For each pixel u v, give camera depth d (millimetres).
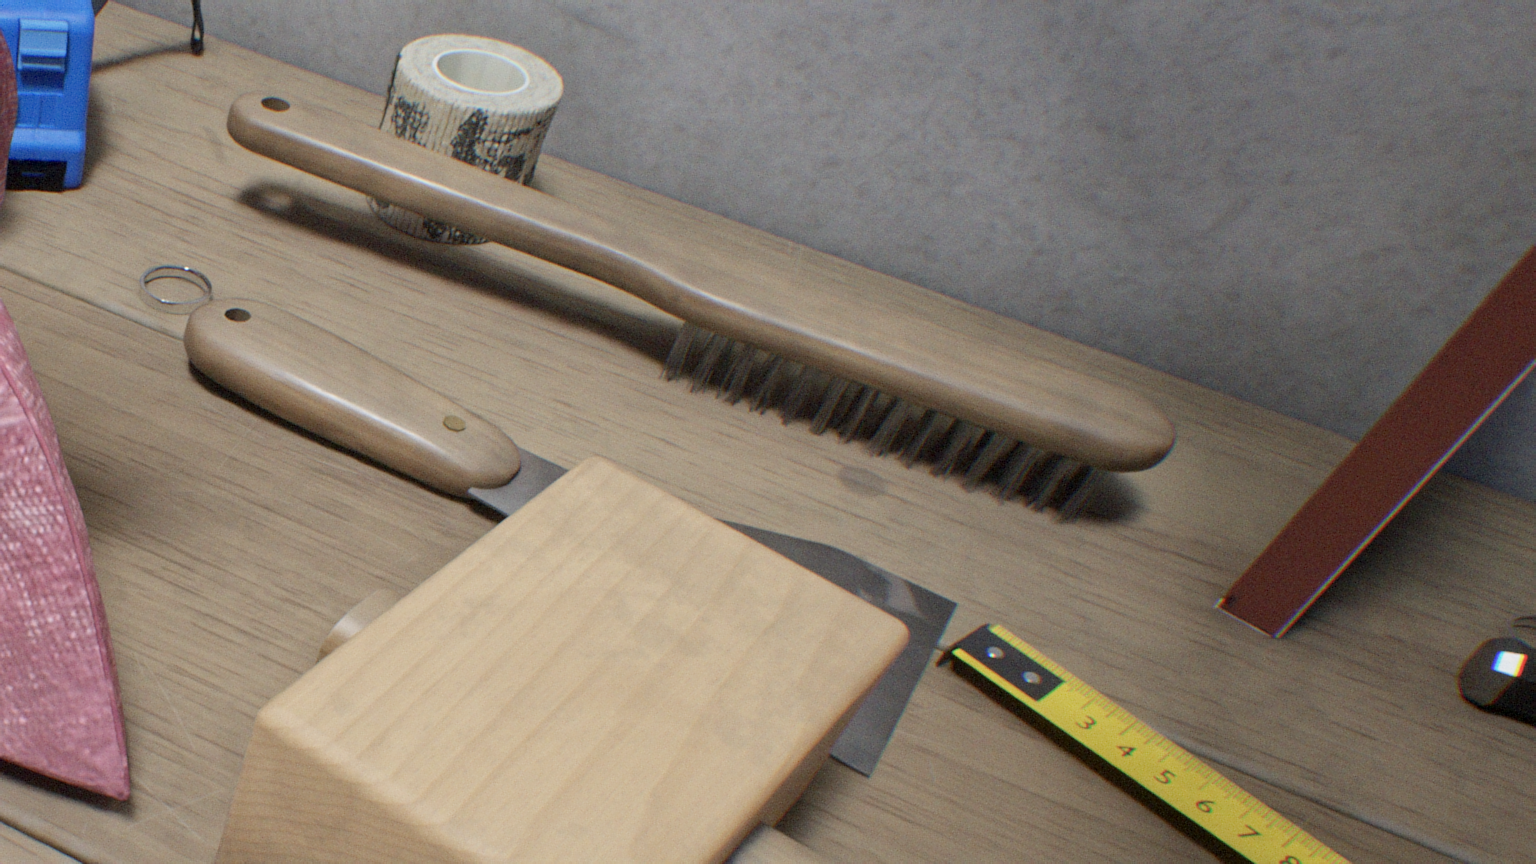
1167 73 489
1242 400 535
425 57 525
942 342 469
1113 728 408
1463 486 511
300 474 450
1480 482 517
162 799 366
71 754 348
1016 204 531
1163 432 452
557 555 346
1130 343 540
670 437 481
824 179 554
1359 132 476
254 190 550
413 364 491
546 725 312
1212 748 416
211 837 360
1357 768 417
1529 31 444
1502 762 425
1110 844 389
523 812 296
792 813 384
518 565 342
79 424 453
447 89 511
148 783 368
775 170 560
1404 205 481
